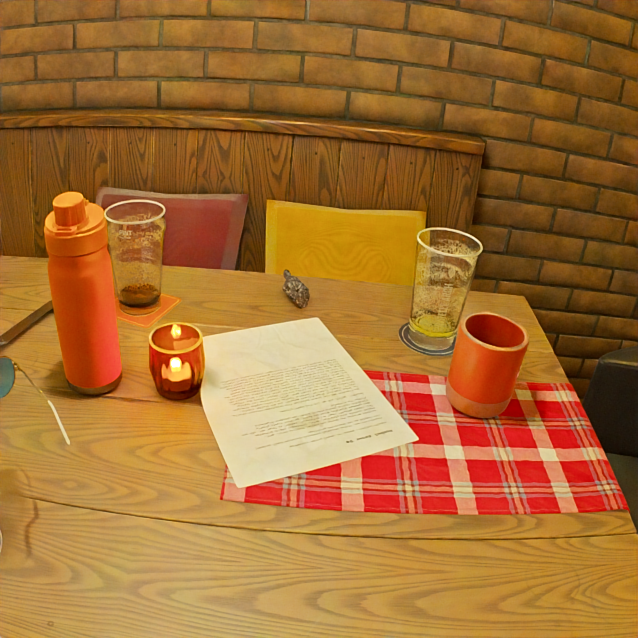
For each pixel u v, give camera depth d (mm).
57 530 512
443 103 1342
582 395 1783
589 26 1214
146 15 1225
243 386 732
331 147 1348
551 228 1501
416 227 1369
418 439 678
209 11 1230
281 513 570
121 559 498
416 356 826
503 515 588
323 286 972
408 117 1358
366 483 614
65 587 460
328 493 598
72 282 600
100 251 608
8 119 1284
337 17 1236
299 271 1312
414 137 1323
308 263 1316
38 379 699
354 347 831
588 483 631
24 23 1212
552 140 1373
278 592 491
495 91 1317
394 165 1365
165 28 1244
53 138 1324
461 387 704
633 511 1008
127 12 1218
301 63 1299
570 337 1671
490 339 742
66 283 600
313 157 1358
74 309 617
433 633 465
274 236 1352
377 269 1320
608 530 572
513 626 471
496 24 1231
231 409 693
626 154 1379
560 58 1265
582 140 1368
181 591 479
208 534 538
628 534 567
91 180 1373
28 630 414
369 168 1368
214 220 1332
